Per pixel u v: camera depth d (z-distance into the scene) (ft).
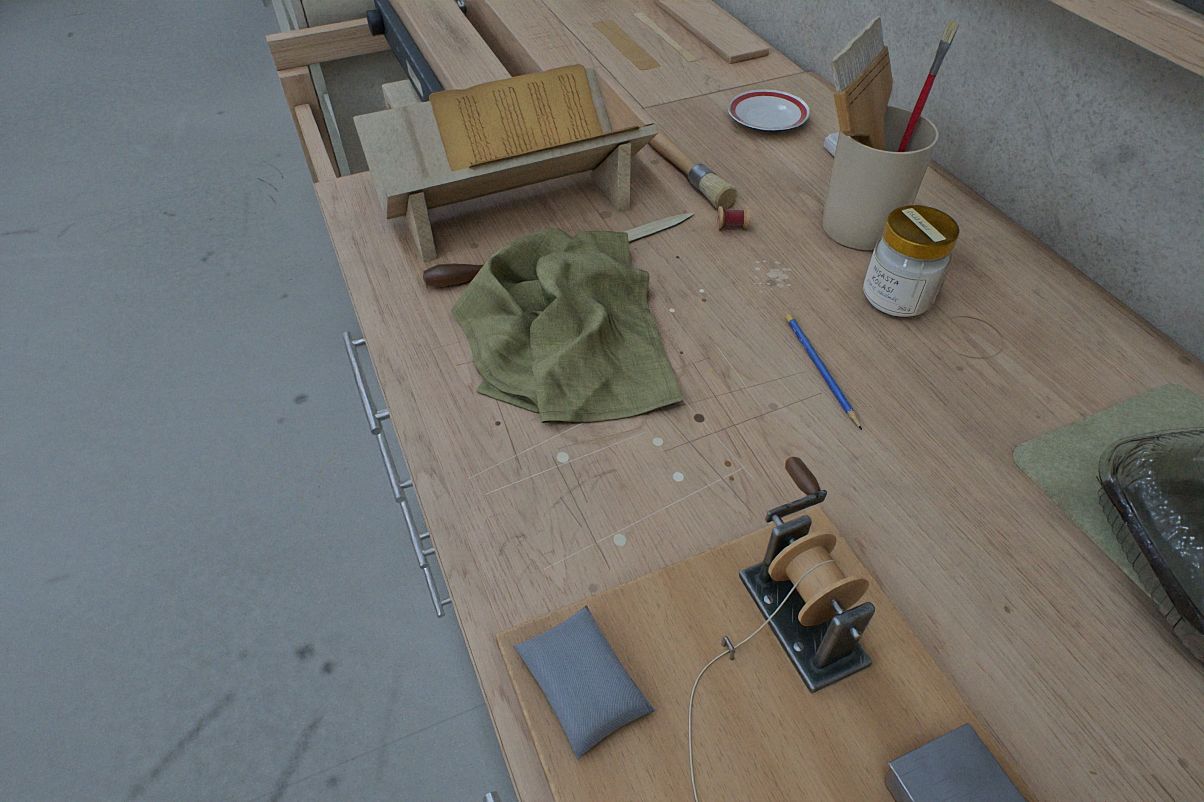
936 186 3.190
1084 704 1.794
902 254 2.584
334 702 4.779
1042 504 2.158
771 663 1.804
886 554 2.059
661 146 3.316
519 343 2.531
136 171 8.756
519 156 2.763
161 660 4.967
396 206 2.822
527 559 2.059
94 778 4.502
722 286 2.786
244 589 5.294
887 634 1.849
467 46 4.089
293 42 4.987
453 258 2.908
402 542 5.527
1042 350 2.557
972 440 2.310
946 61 3.103
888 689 1.762
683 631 1.858
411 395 2.452
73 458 6.056
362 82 5.498
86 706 4.778
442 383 2.485
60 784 4.482
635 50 4.033
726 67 3.903
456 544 2.092
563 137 3.174
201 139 9.202
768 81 3.801
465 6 4.934
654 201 3.139
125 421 6.302
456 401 2.433
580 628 1.792
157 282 7.462
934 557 2.051
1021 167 2.930
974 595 1.978
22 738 4.655
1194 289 2.472
